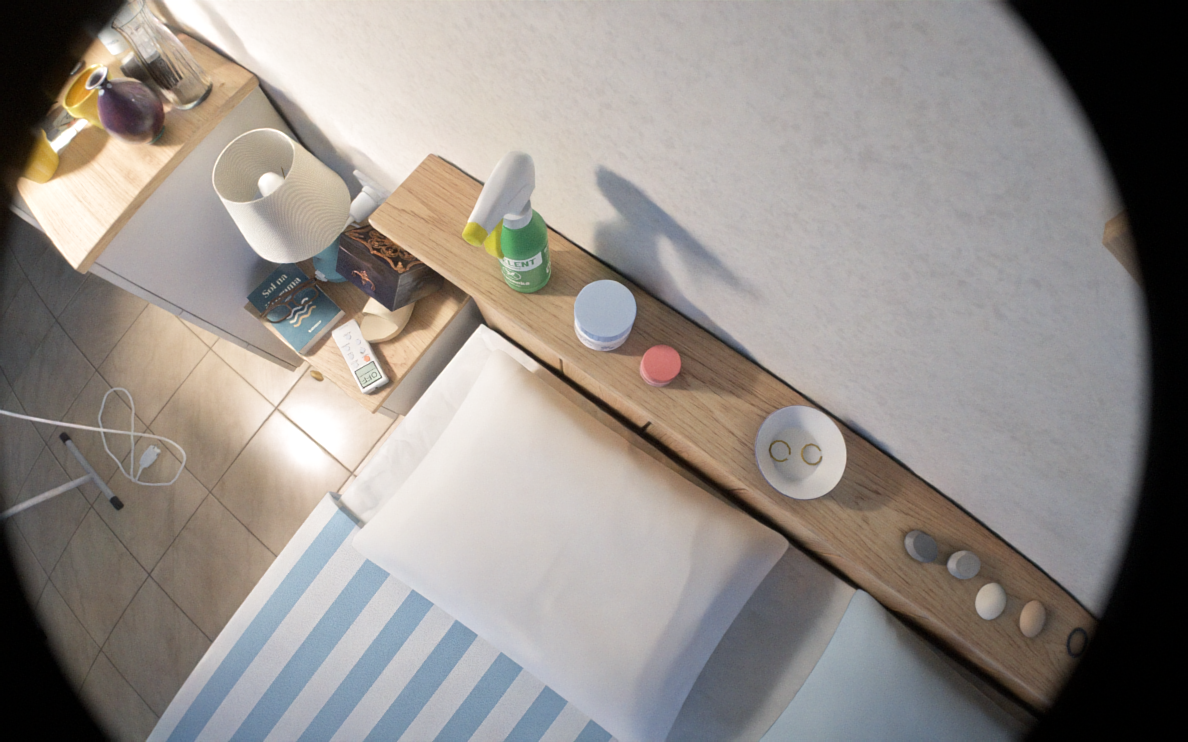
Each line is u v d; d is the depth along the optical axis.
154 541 1.433
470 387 1.012
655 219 0.454
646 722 0.778
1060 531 0.420
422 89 0.512
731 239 0.408
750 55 0.257
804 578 0.920
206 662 0.884
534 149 0.481
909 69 0.208
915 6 0.182
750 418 0.545
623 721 0.776
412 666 0.883
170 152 0.760
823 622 0.900
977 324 0.306
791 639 0.895
